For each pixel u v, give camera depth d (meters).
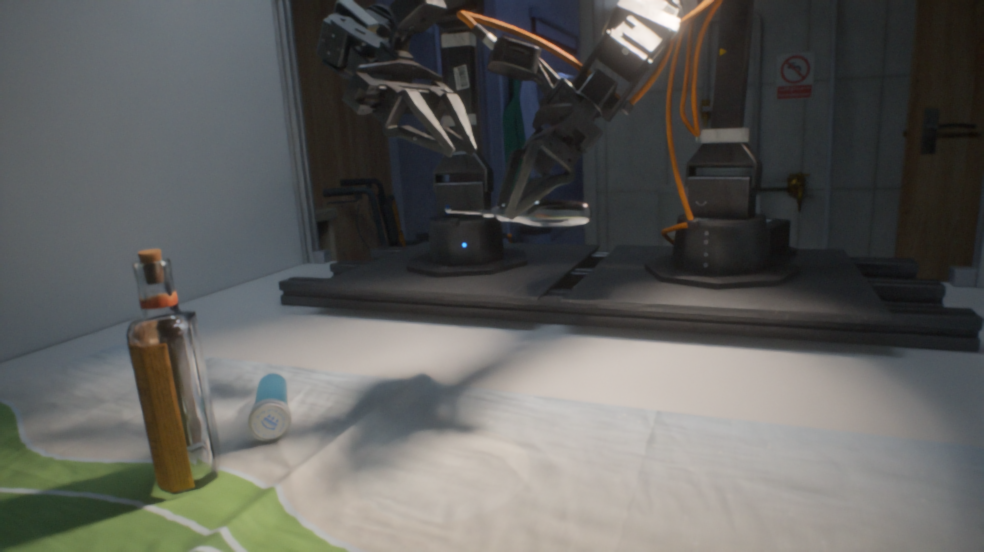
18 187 0.820
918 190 2.028
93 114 0.914
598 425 0.546
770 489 0.434
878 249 2.236
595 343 0.757
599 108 0.616
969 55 1.886
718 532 0.392
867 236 2.240
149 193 1.010
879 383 0.596
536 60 0.595
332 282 0.965
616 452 0.498
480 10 0.947
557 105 0.578
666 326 0.784
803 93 2.205
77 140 0.893
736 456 0.481
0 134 0.796
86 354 0.823
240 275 1.205
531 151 0.575
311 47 2.351
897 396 0.565
